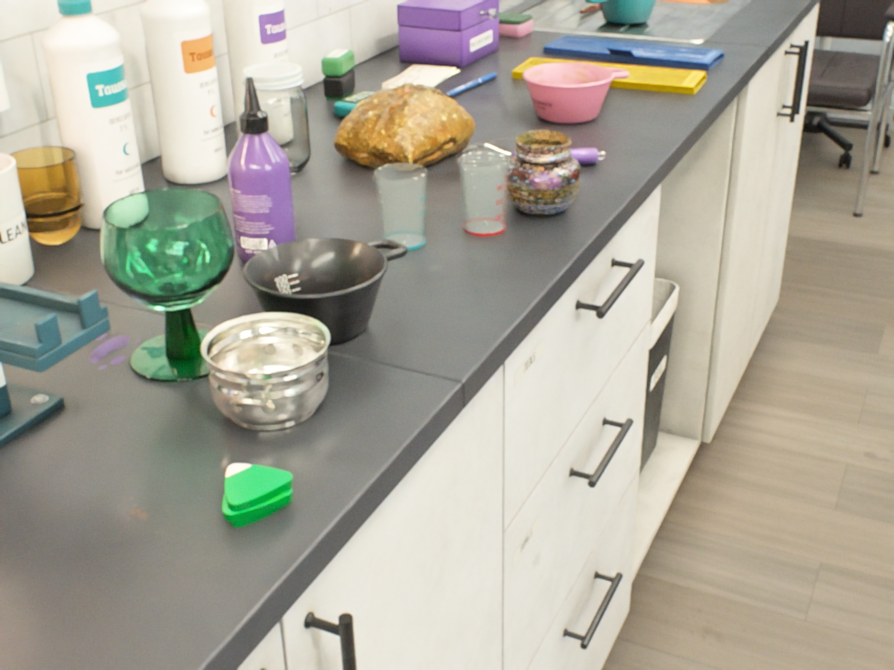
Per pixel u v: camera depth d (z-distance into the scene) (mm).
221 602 685
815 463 2400
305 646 786
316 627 775
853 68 3636
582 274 1237
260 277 1010
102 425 873
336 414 880
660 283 2134
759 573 2082
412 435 851
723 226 2075
